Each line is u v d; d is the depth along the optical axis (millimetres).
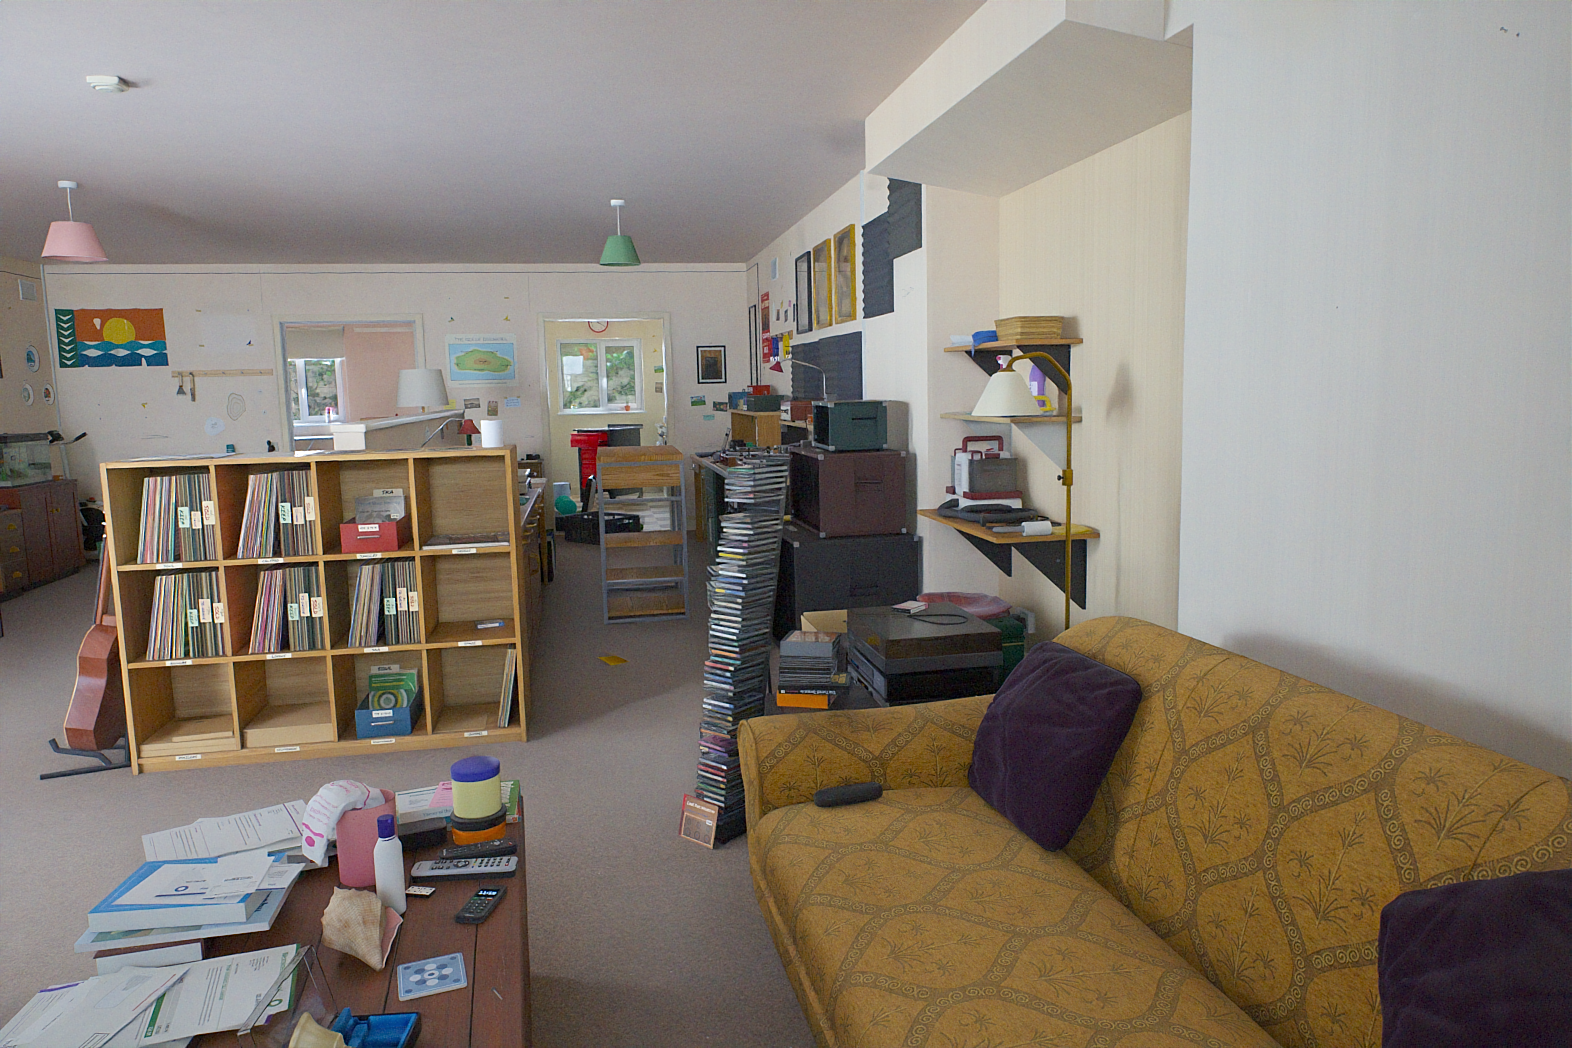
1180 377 3406
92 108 4175
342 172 5480
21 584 7441
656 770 3778
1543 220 1713
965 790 2482
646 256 9255
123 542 3823
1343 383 2182
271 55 3580
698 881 2921
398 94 4081
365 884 1969
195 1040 1510
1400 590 2055
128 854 3183
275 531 3910
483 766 2139
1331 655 2257
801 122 4664
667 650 5505
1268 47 2366
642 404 13914
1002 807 2291
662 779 3690
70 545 8263
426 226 7310
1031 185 4452
